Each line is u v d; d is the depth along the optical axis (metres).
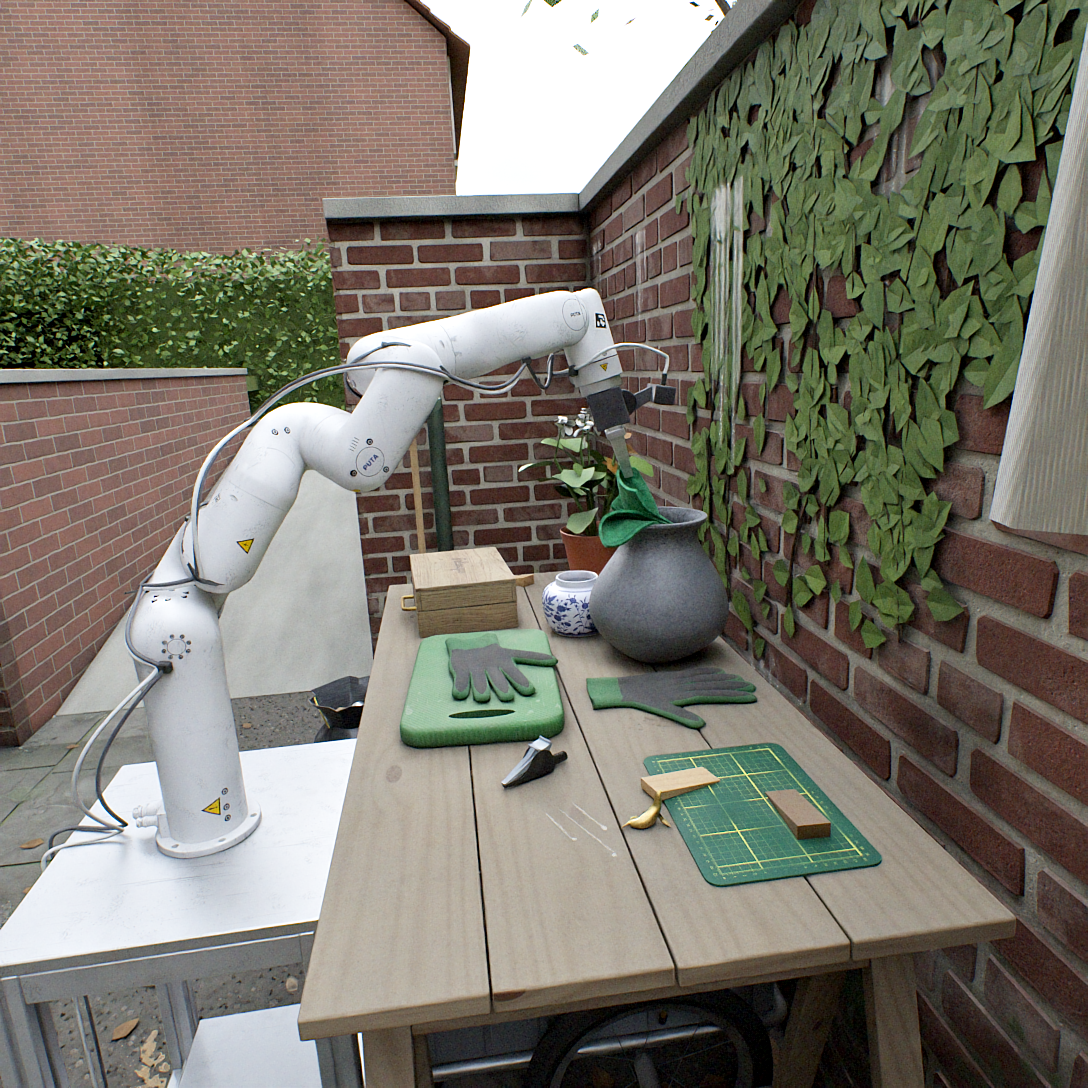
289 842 0.933
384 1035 0.689
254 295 7.416
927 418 0.835
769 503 1.276
